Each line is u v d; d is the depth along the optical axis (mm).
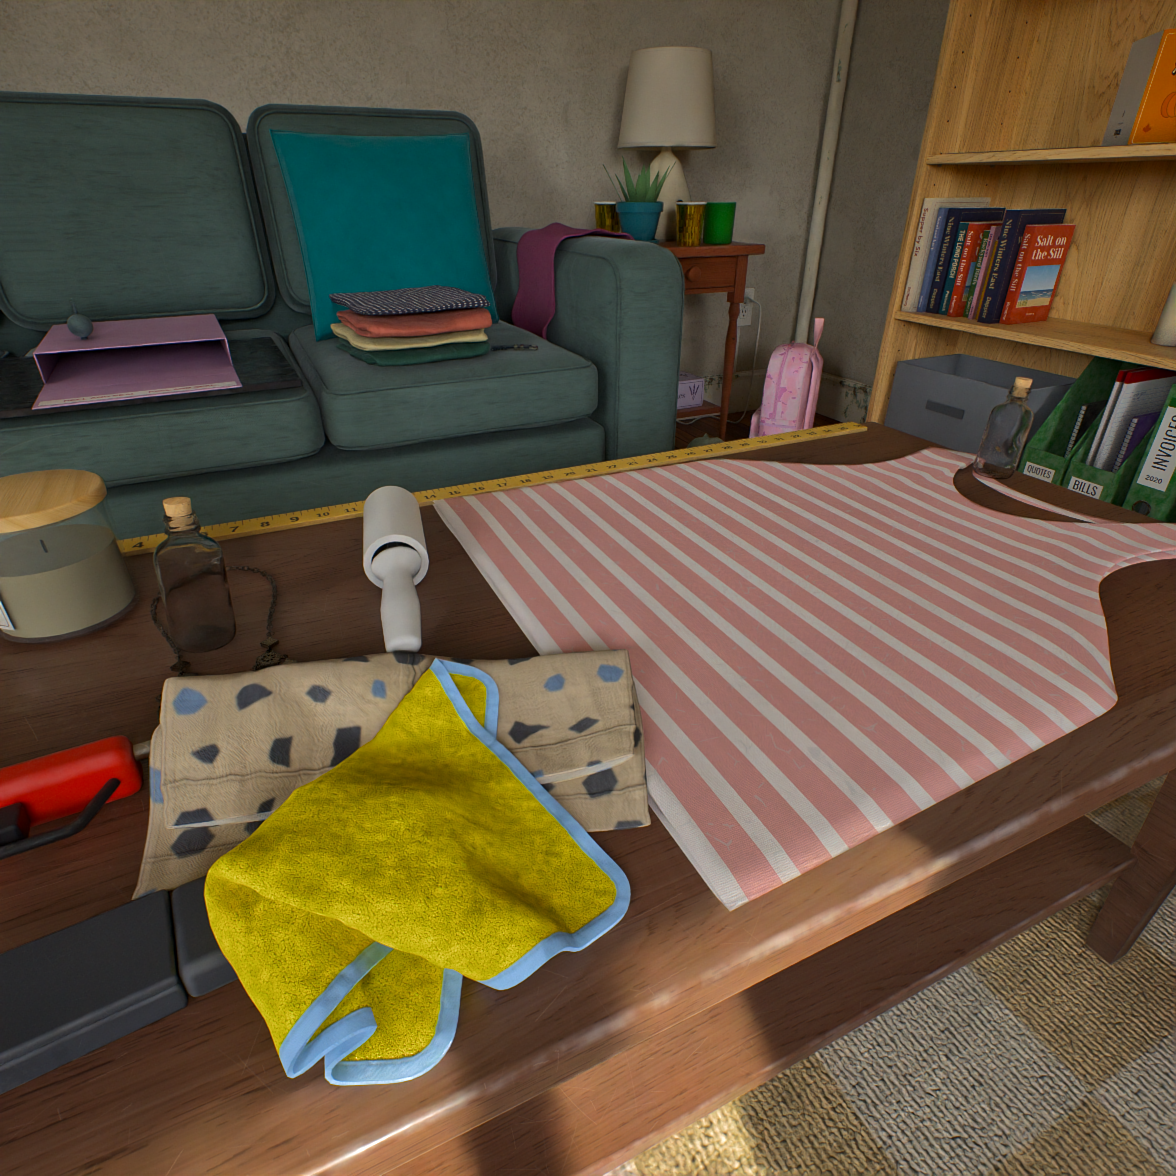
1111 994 701
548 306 1470
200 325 1234
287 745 371
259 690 379
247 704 374
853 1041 663
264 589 545
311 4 1567
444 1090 242
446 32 1694
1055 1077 636
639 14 1853
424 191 1434
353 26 1615
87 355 1232
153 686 439
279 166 1437
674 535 613
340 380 1149
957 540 603
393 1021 260
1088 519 657
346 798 310
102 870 320
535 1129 481
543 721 398
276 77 1598
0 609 462
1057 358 1730
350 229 1391
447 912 273
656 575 550
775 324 2473
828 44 2104
